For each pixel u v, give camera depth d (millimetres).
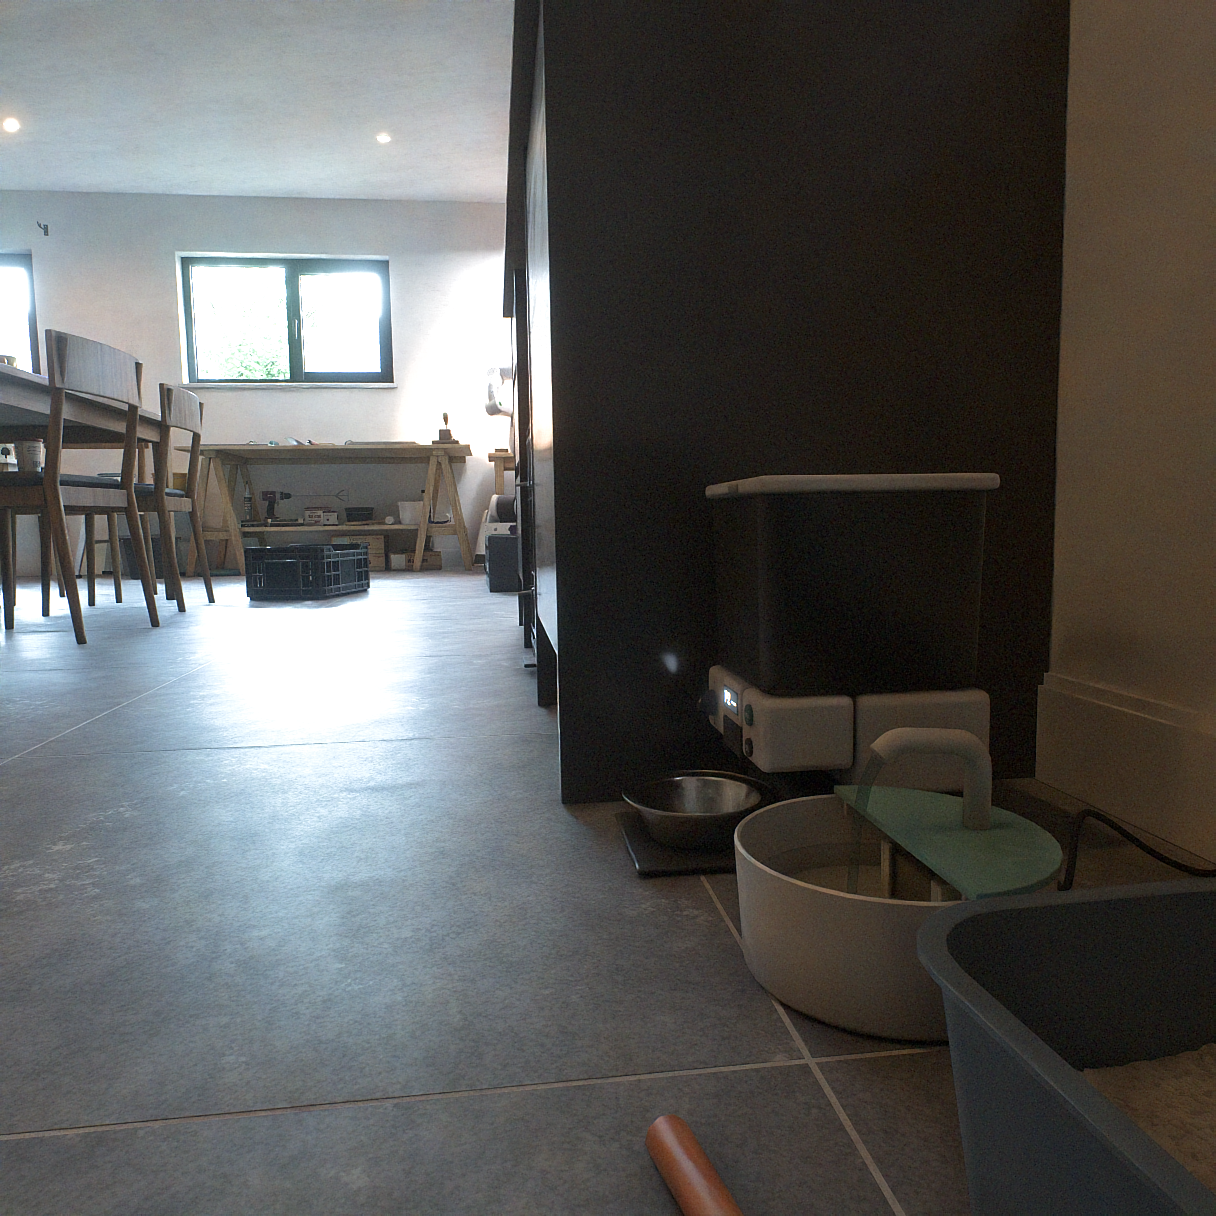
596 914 681
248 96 4666
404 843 840
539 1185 403
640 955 615
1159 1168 242
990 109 933
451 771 1083
